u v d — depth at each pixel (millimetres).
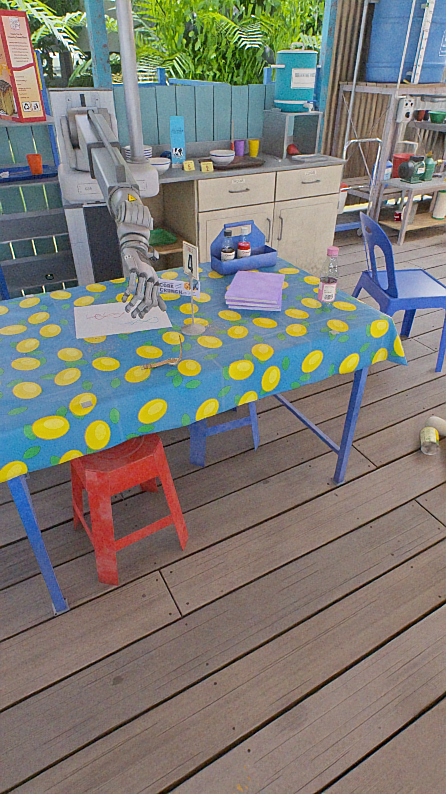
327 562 1596
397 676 1302
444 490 1866
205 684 1281
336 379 2505
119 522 1725
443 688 1277
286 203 2996
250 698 1254
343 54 4306
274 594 1499
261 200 2896
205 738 1179
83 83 10607
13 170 2527
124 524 1718
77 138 1566
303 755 1153
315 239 3262
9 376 1176
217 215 2802
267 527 1713
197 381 1193
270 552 1626
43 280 2653
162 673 1304
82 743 1170
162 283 1560
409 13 3756
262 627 1411
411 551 1635
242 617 1436
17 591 1499
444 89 4126
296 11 8143
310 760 1145
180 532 1592
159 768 1129
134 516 1748
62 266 2831
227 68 8214
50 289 3108
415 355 2716
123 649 1358
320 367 1392
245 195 2824
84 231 1914
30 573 1553
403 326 2871
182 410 1206
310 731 1194
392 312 2328
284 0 8280
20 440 1027
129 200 1099
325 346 1365
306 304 1536
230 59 8066
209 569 1570
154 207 3102
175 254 3182
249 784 1106
